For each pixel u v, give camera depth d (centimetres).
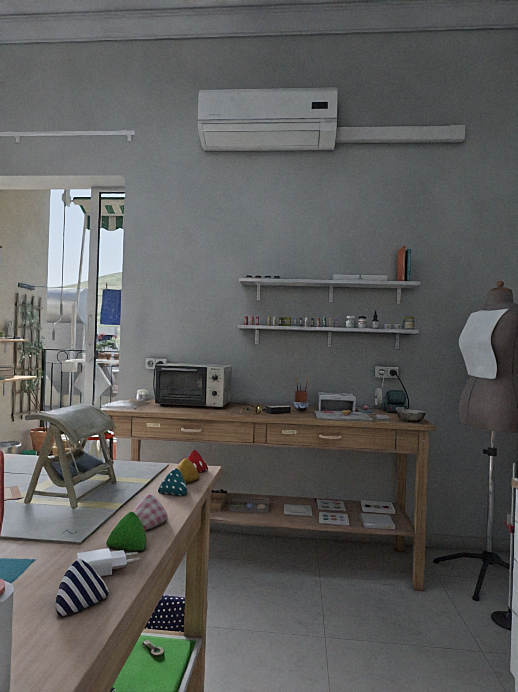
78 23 288.1
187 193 286.2
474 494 269.3
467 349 236.2
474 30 270.5
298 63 280.1
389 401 258.0
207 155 285.1
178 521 77.4
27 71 296.4
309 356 278.7
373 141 273.3
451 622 195.6
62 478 83.1
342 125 277.4
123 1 274.0
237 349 282.8
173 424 232.3
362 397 275.6
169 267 287.0
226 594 211.7
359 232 276.2
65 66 294.0
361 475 275.5
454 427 270.6
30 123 296.0
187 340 285.8
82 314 619.6
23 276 445.9
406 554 259.5
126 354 289.4
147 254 288.4
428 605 208.1
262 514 240.2
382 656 172.4
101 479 98.0
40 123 295.4
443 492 271.0
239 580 224.7
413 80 273.6
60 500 84.4
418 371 272.6
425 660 171.0
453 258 271.0
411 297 273.2
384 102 275.2
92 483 95.1
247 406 264.6
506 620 195.2
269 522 229.6
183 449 285.7
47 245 486.0
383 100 275.2
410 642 181.2
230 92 264.1
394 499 273.6
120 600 53.2
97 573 57.9
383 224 274.9
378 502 259.9
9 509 79.2
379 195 275.2
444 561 252.3
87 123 292.5
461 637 185.5
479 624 194.8
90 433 86.2
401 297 273.7
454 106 271.4
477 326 230.8
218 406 248.1
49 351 699.8
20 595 53.5
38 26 291.3
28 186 317.0
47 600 52.7
